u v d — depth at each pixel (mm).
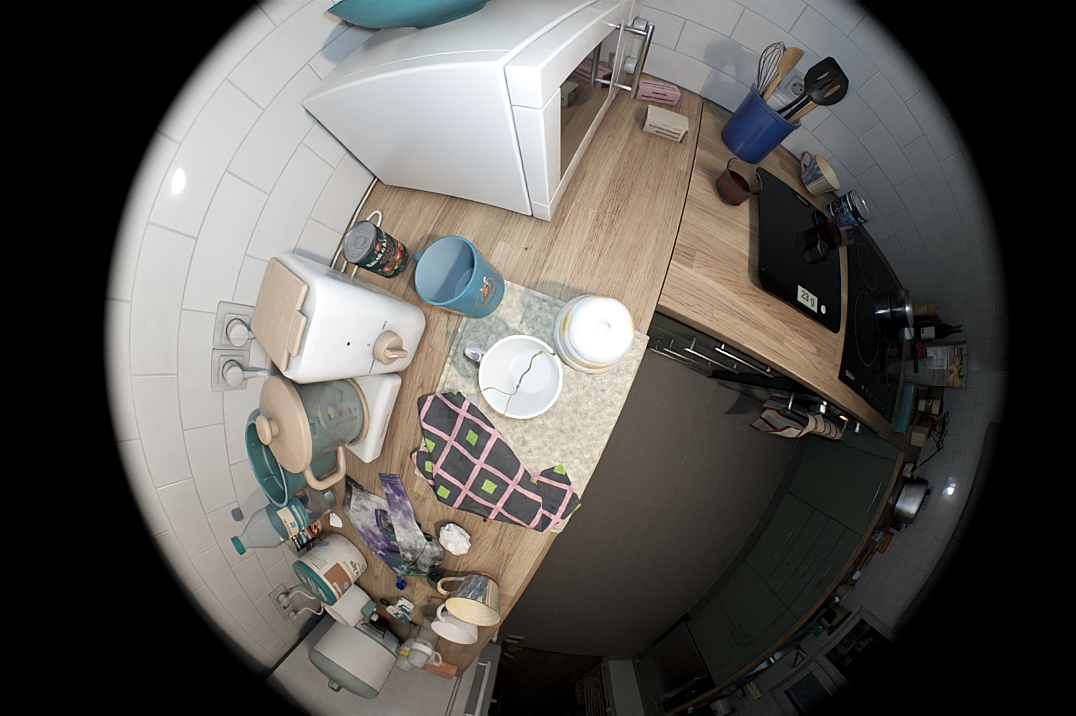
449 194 362
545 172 243
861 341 363
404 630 342
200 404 115
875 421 359
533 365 361
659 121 347
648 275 375
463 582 321
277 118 113
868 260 371
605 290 374
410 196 382
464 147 226
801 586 531
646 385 1273
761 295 374
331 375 201
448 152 241
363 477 364
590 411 364
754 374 727
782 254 348
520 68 112
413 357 372
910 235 217
